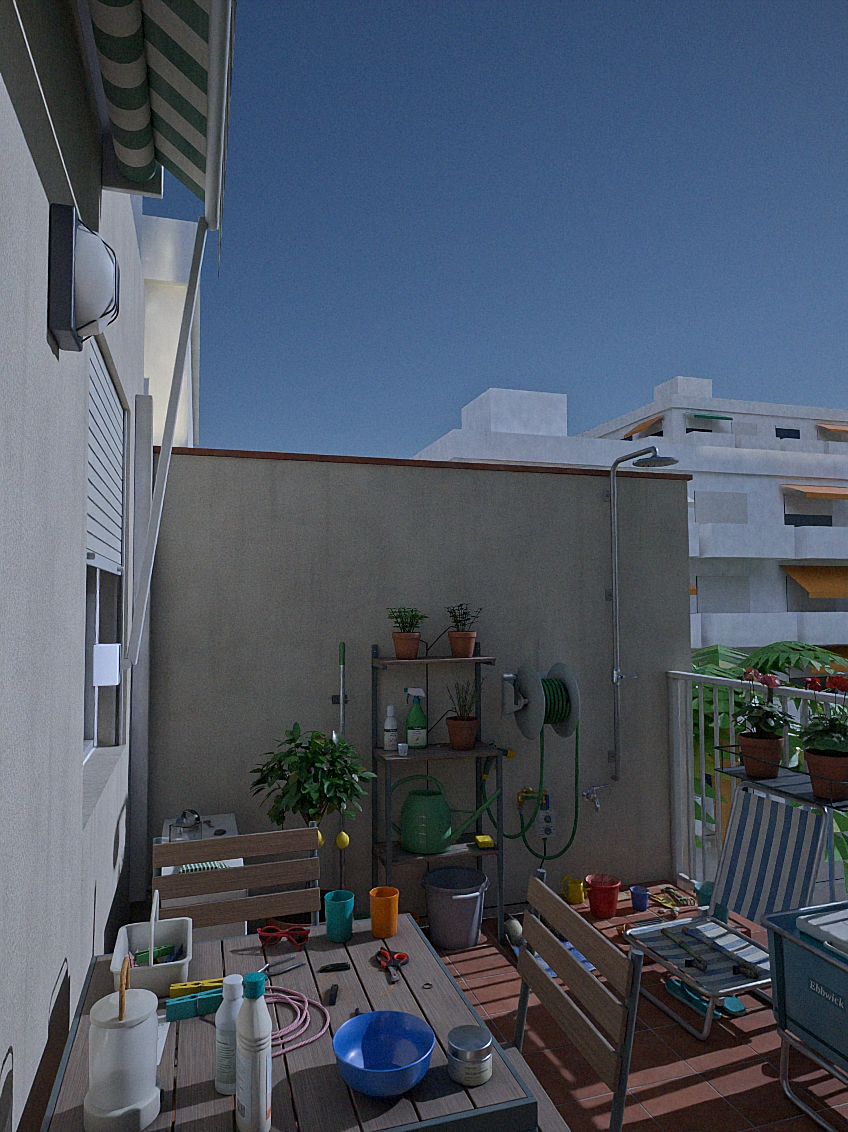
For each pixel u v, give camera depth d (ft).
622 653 12.186
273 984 4.727
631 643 12.246
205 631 10.251
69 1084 3.757
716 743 11.284
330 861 10.611
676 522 12.618
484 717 11.414
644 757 12.217
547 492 11.918
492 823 11.371
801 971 7.079
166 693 10.062
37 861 3.977
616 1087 4.258
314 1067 3.883
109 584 9.005
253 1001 3.458
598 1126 6.798
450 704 11.260
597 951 4.644
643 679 12.281
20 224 3.469
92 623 8.837
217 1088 3.685
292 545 10.663
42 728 4.074
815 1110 6.996
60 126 4.431
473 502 11.528
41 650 4.029
